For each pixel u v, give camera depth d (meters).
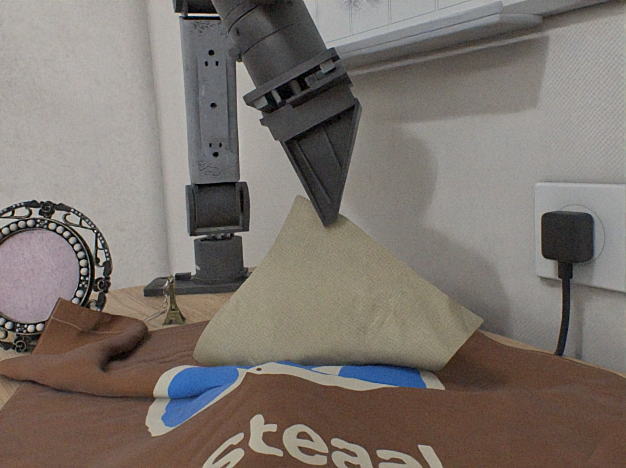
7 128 1.265
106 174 1.367
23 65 1.272
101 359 0.522
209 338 0.507
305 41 0.470
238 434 0.326
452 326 0.450
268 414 0.331
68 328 0.621
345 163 0.484
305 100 0.482
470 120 0.637
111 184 1.374
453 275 0.681
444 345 0.437
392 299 0.465
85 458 0.404
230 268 0.842
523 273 0.603
